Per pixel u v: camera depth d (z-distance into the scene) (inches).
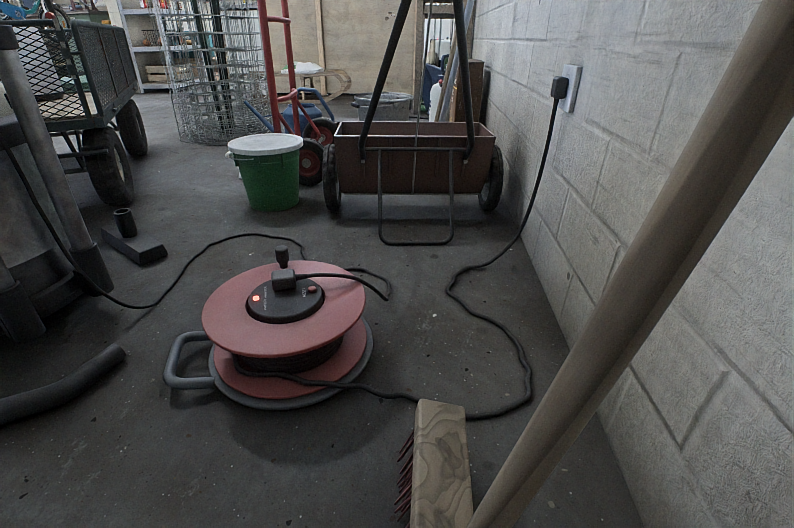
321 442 22.07
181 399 24.53
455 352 28.50
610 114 23.95
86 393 24.75
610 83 24.06
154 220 48.31
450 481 15.90
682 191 5.33
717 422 14.09
